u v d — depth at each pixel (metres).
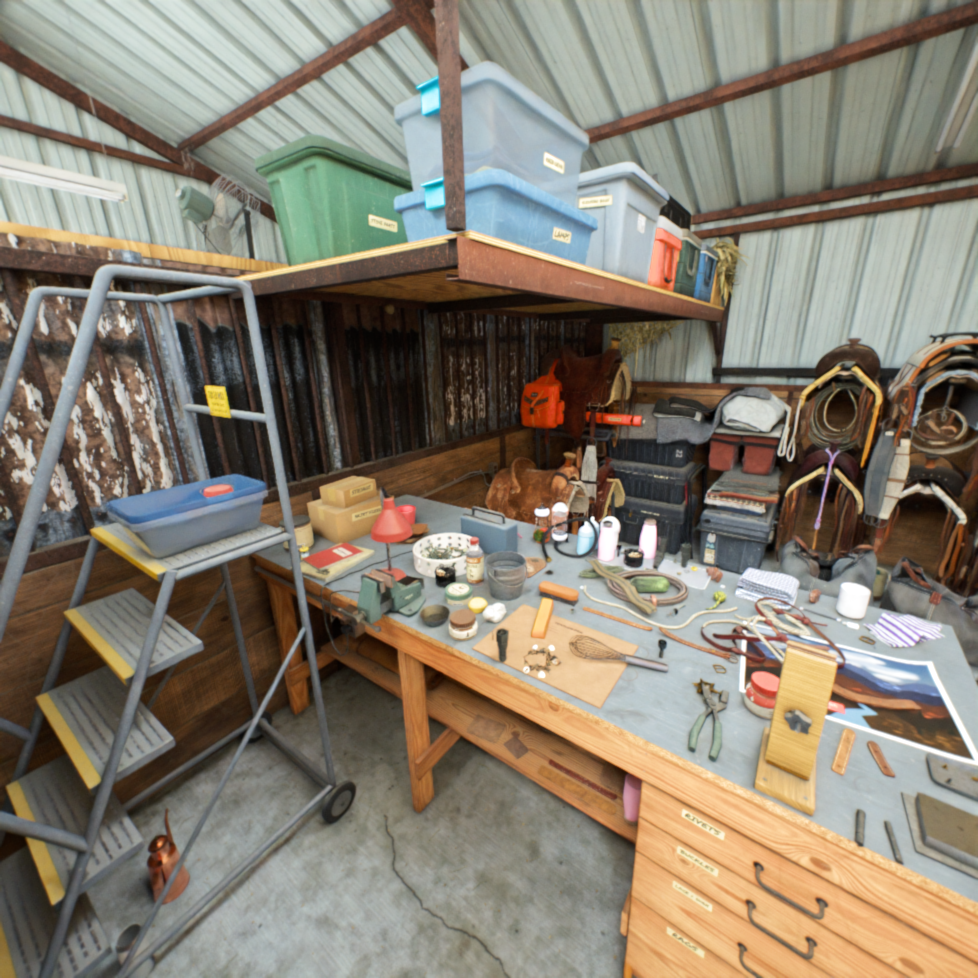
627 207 2.033
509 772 2.018
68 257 1.479
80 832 1.319
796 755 0.928
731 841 1.004
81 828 1.330
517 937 1.466
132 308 1.699
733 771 0.972
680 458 3.934
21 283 1.458
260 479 2.177
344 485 2.203
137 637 1.362
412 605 1.585
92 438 1.664
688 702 1.158
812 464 3.374
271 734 2.069
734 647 1.333
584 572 1.795
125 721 1.187
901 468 3.032
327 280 1.500
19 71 3.424
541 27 2.571
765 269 3.837
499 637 1.275
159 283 1.702
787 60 2.531
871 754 1.010
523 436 3.968
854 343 3.072
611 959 1.413
